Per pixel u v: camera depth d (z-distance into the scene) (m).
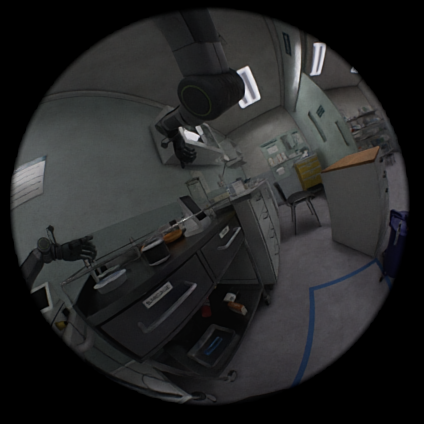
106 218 0.516
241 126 2.903
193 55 0.060
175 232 0.488
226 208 0.621
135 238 0.633
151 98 1.039
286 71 0.700
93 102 0.406
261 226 0.736
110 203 0.561
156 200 0.858
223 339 0.310
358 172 0.304
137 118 0.883
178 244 0.391
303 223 1.485
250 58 0.628
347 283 0.269
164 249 0.262
